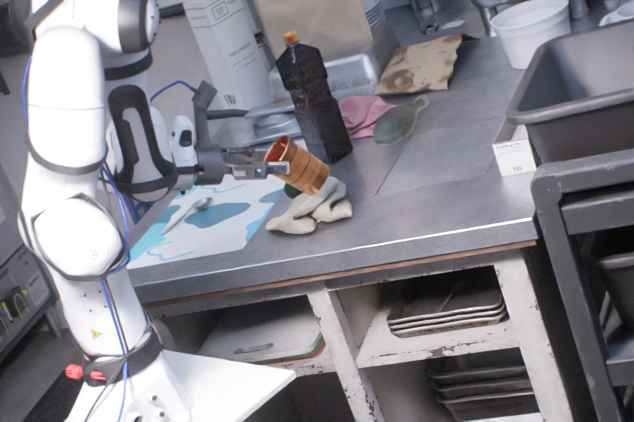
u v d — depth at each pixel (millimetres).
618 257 2711
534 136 2609
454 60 3445
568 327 3006
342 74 3515
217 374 2466
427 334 3014
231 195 3235
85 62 2156
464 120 3184
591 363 2748
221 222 3113
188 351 3252
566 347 2974
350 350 2998
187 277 2919
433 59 3476
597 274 3276
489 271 3111
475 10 3863
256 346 3137
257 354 3096
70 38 2148
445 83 3403
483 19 3613
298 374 3074
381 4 3900
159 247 3101
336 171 3162
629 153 2540
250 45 3669
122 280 2261
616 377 2754
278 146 2798
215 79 3680
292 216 2891
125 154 2495
